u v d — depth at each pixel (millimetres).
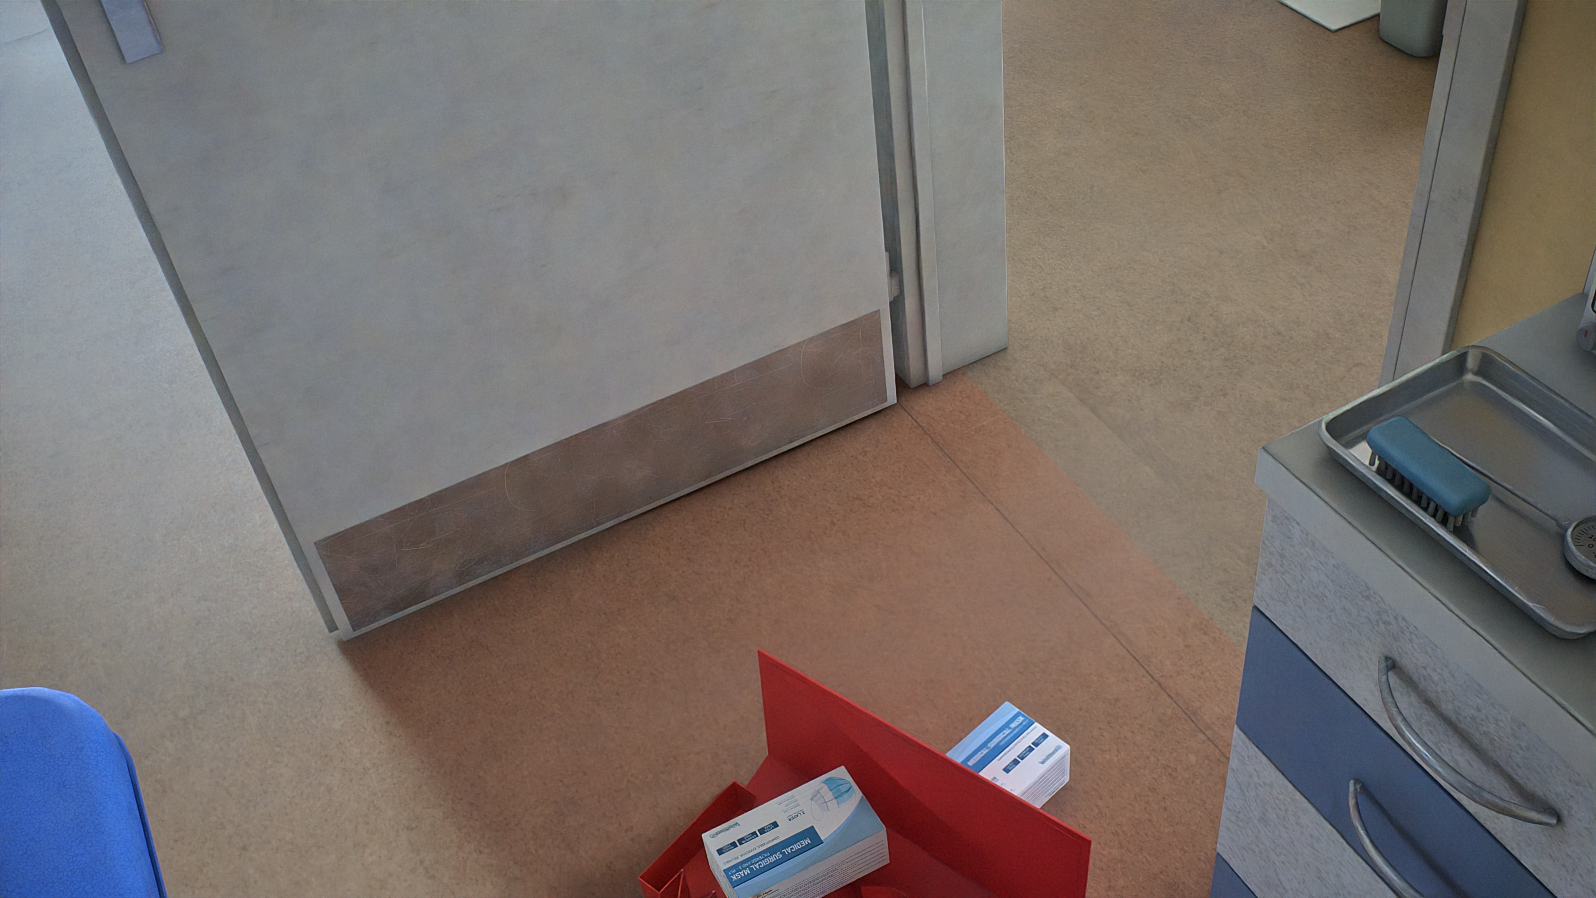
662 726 2037
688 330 2160
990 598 2141
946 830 1777
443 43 1751
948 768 1706
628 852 1901
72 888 981
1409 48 3050
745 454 2349
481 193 1884
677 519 2314
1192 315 2540
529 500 2199
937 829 1789
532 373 2076
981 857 1759
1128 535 2201
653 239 2043
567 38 1819
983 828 1724
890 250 2331
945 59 2130
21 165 3294
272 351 1872
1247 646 1229
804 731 1867
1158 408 2386
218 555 2355
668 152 1977
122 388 2684
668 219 2036
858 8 1986
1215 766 1907
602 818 1941
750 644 2124
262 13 1635
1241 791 1335
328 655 2185
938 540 2231
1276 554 1138
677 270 2091
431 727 2073
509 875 1894
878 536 2248
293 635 2219
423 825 1959
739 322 2195
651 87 1911
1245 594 2101
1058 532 2219
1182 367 2449
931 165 2228
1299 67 3065
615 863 1892
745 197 2075
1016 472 2315
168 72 1624
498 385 2061
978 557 2199
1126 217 2755
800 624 2141
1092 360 2483
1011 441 2365
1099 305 2582
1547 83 1130
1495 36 1141
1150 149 2904
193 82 1642
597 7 1815
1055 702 2002
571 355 2089
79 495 2488
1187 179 2822
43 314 2874
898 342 2447
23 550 2406
